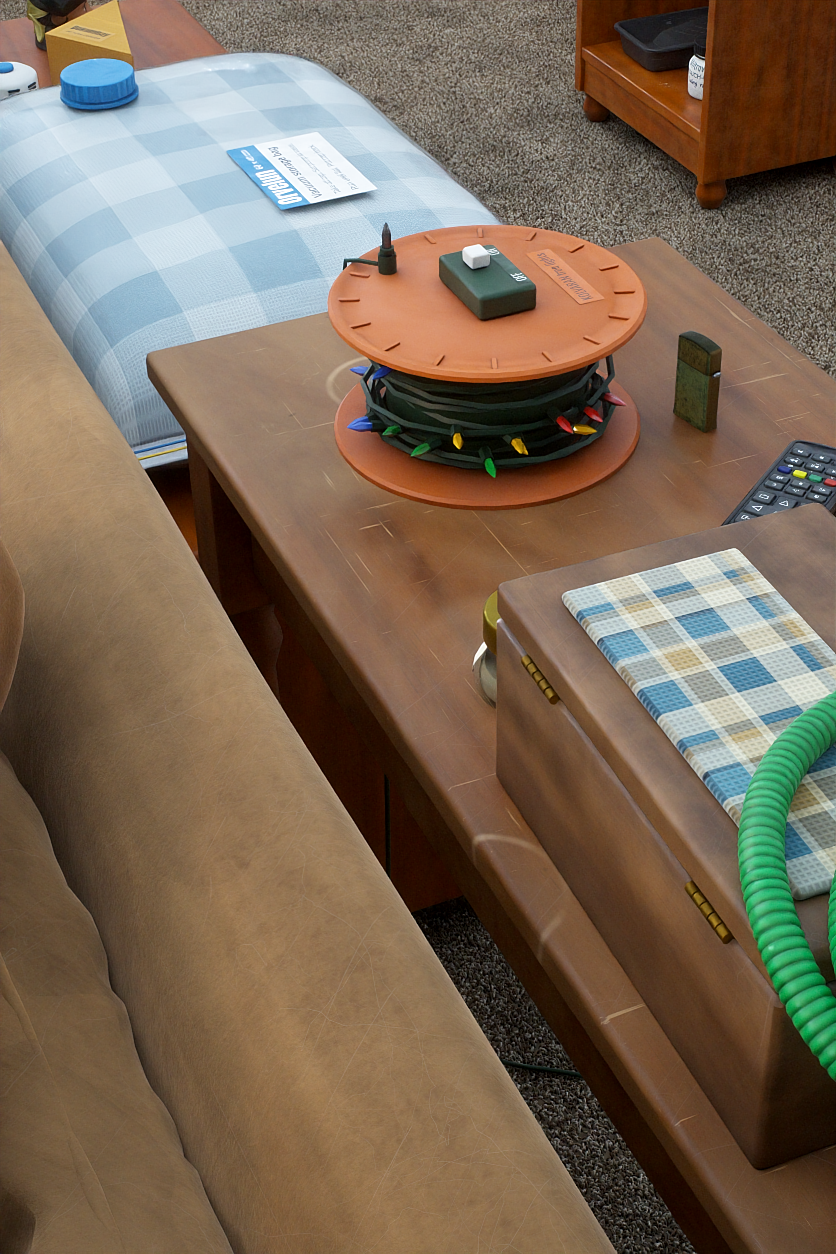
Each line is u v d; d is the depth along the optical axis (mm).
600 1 3318
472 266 1126
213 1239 736
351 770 1718
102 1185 747
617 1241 1628
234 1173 751
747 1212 742
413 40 3753
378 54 3699
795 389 1217
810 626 840
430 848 1815
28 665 975
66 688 945
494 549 1088
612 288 1142
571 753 832
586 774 822
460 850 1064
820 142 3143
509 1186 671
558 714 836
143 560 963
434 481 1134
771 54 3011
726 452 1162
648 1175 928
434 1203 677
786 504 1081
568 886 880
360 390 1217
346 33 3796
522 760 895
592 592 853
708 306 1304
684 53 3245
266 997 767
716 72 2989
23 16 3903
